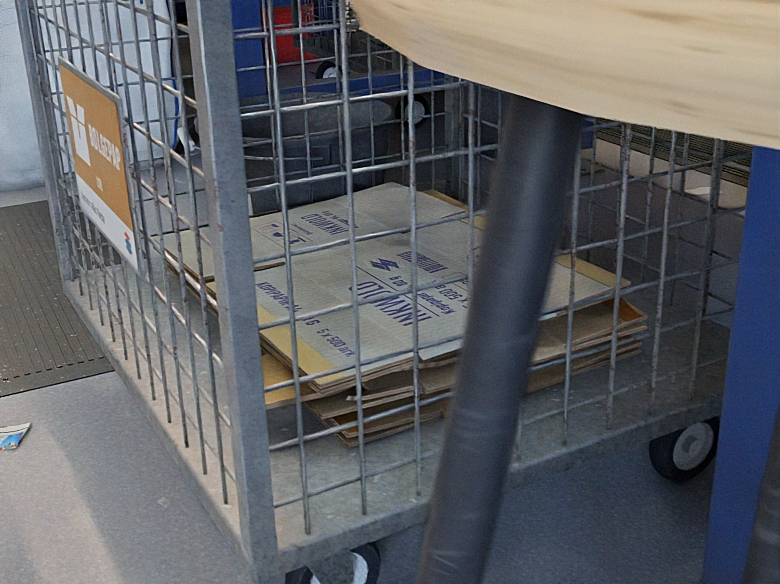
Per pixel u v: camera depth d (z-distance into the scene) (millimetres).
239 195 652
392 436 914
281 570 775
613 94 130
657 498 1067
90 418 1252
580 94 134
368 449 895
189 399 987
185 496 1093
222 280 671
